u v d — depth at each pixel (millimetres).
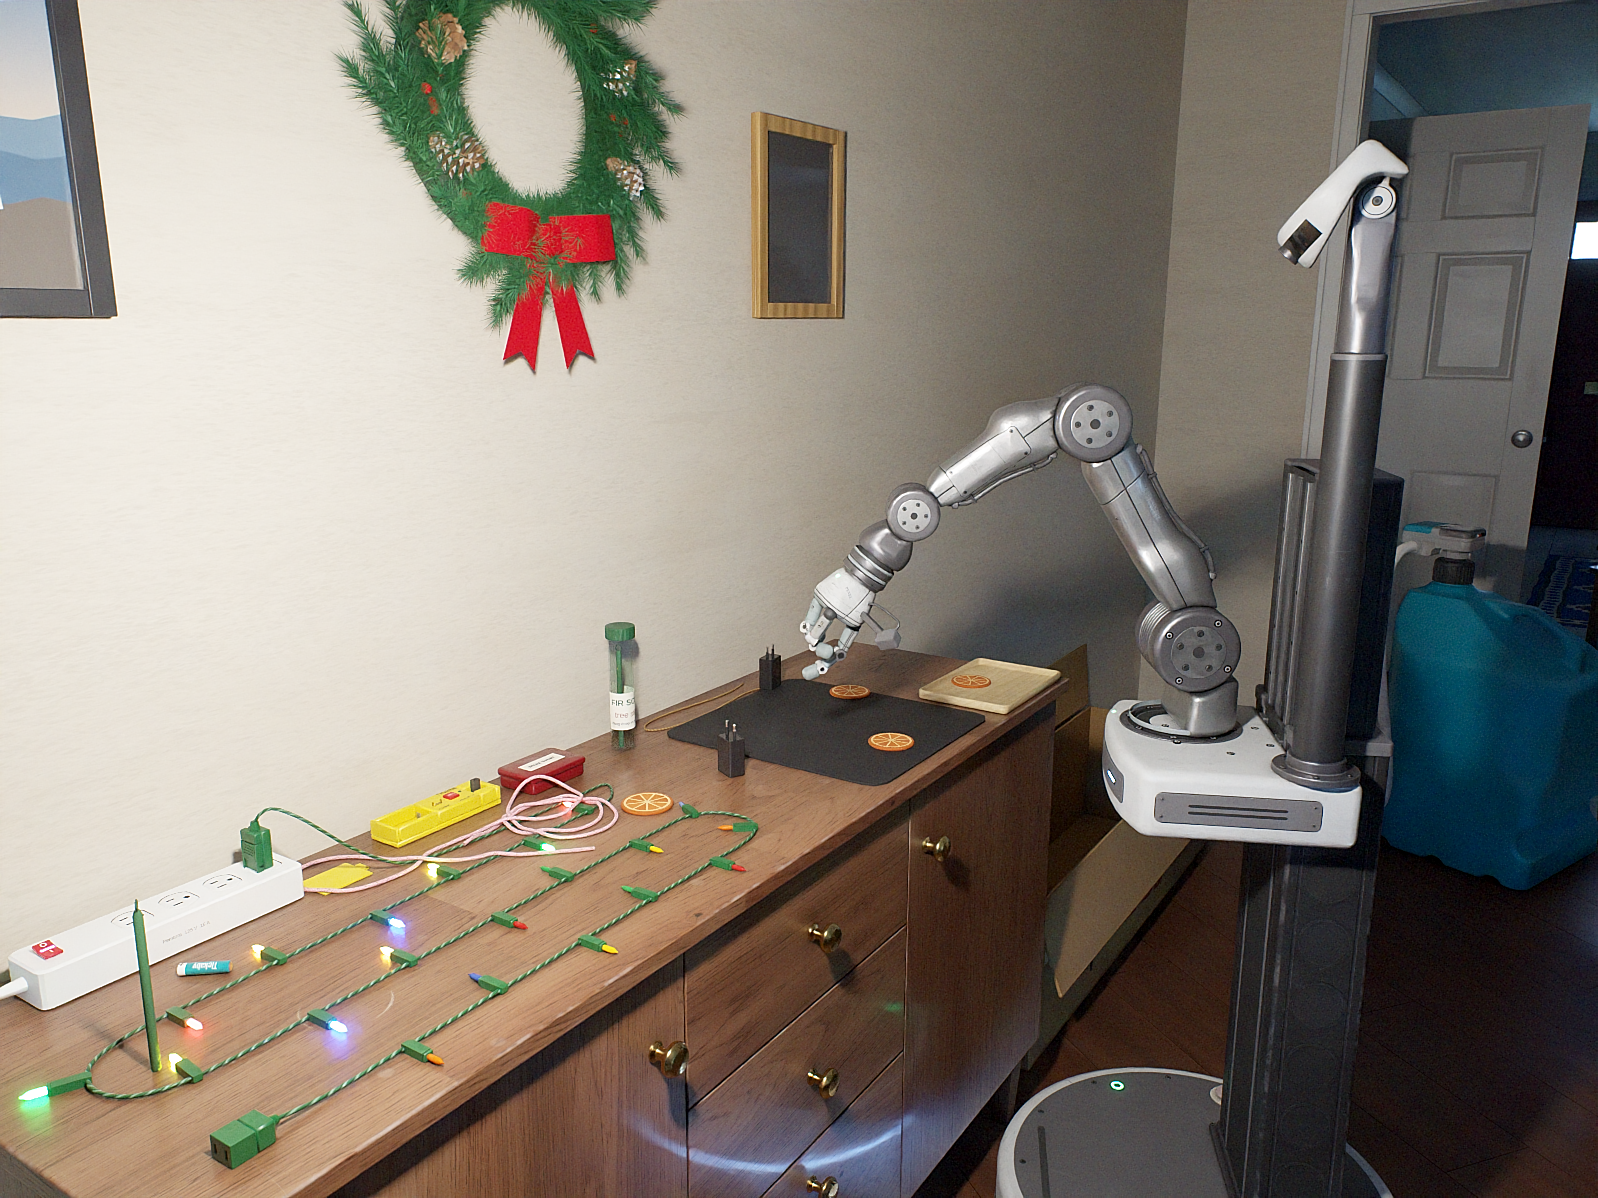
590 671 1649
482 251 1314
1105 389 1373
